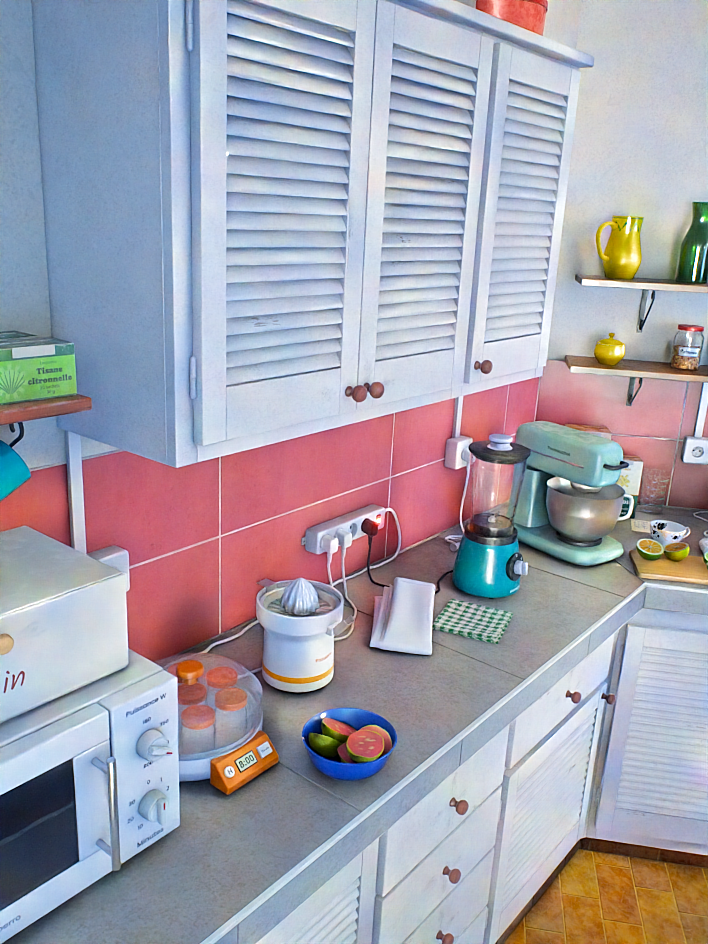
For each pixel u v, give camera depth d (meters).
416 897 1.682
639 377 2.510
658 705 2.379
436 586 2.133
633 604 2.158
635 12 2.424
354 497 2.108
